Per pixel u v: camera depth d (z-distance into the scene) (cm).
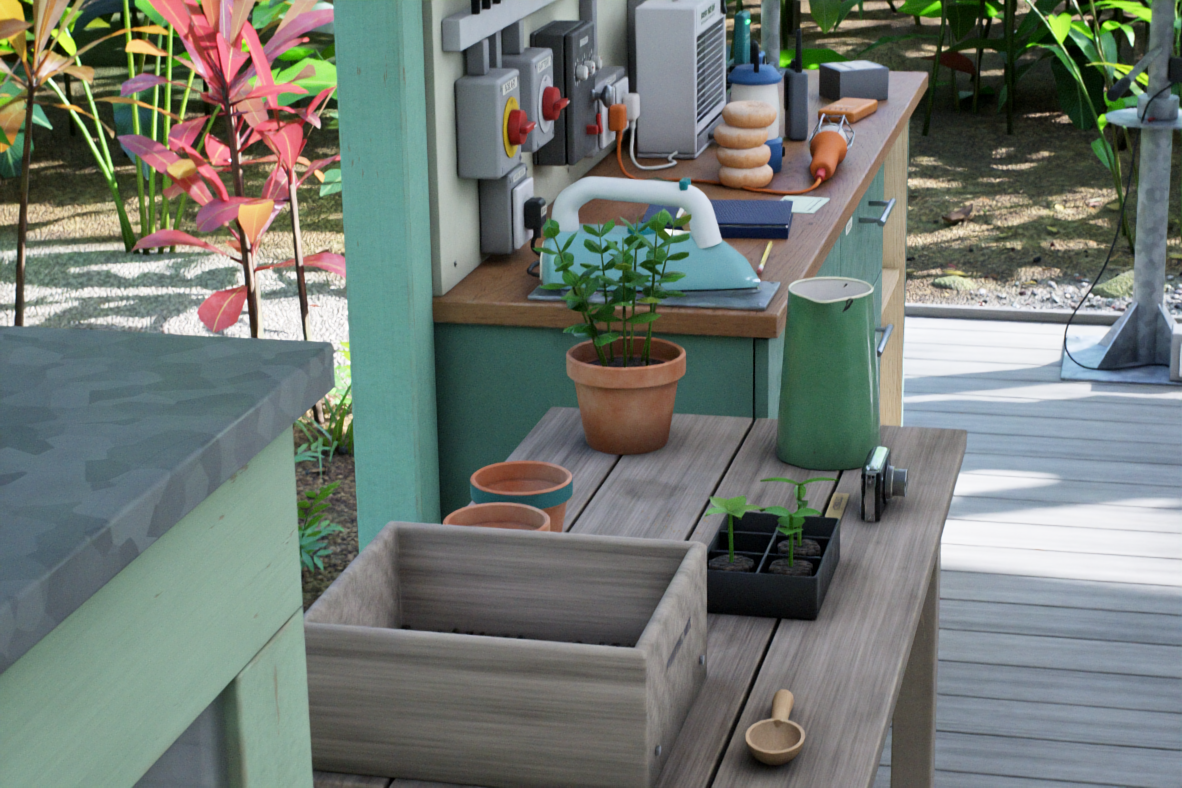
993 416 552.0
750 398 302.4
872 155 392.9
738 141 366.4
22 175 692.1
